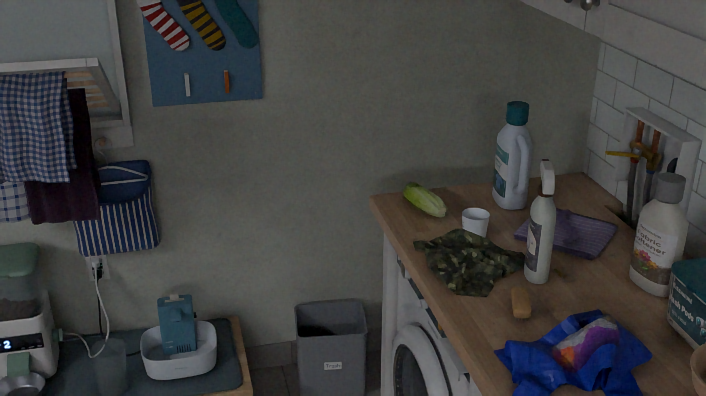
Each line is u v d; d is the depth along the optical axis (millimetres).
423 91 2610
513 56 2635
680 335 1558
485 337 1557
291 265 2776
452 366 1740
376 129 2628
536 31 2498
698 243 1811
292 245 2742
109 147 2421
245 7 2334
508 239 1922
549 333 1533
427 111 2645
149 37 2305
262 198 2637
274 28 2400
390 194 2156
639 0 1412
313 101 2532
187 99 2411
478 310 1643
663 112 1887
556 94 2413
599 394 1401
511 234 1945
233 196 2608
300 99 2519
